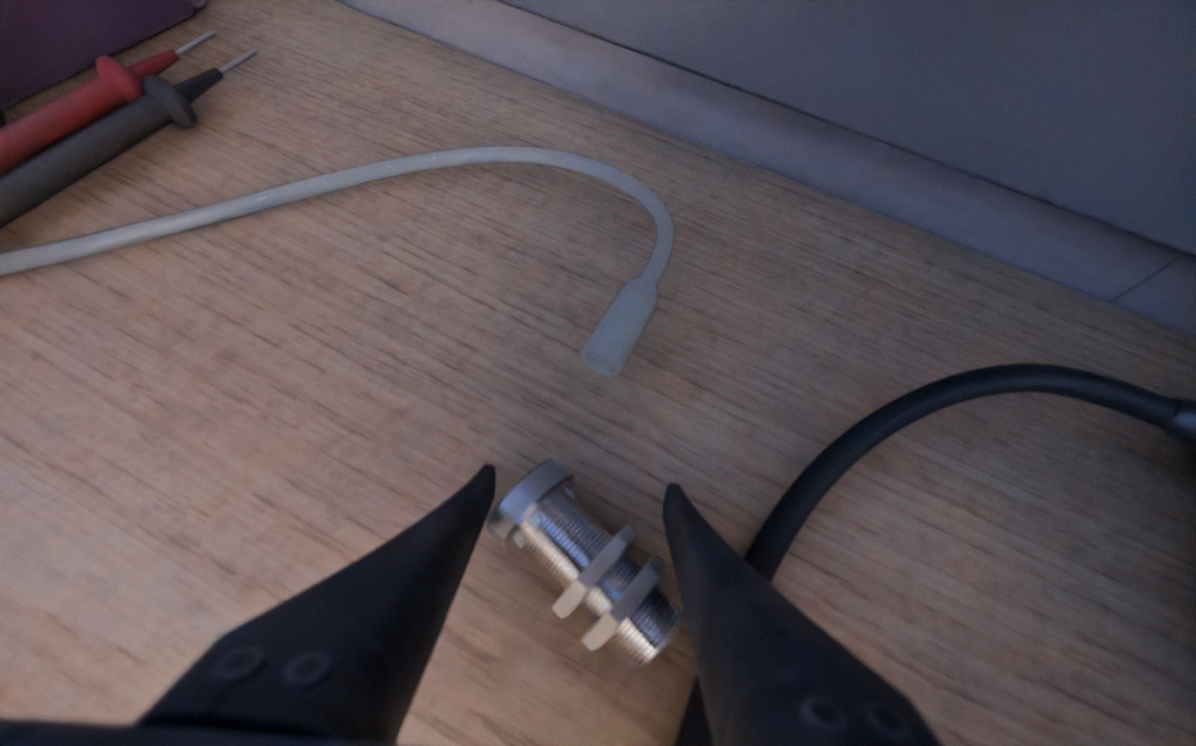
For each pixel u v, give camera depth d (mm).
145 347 147
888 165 193
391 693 63
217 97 203
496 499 134
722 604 80
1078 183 160
